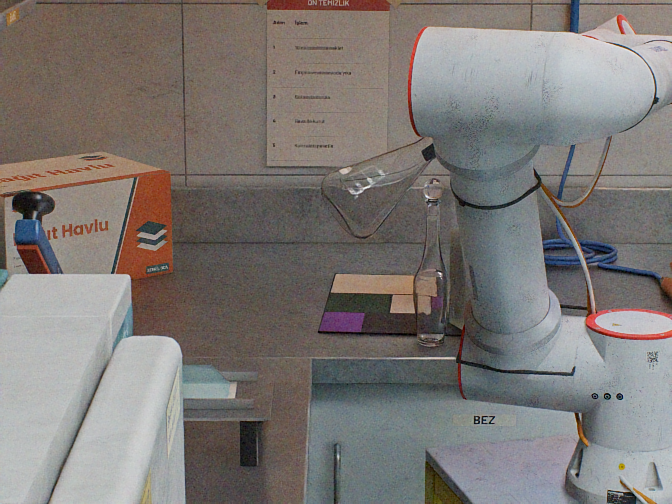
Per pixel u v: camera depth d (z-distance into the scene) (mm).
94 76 2827
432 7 2796
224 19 2802
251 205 2868
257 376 1970
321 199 2865
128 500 787
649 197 2863
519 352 1897
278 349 2293
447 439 2312
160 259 2672
